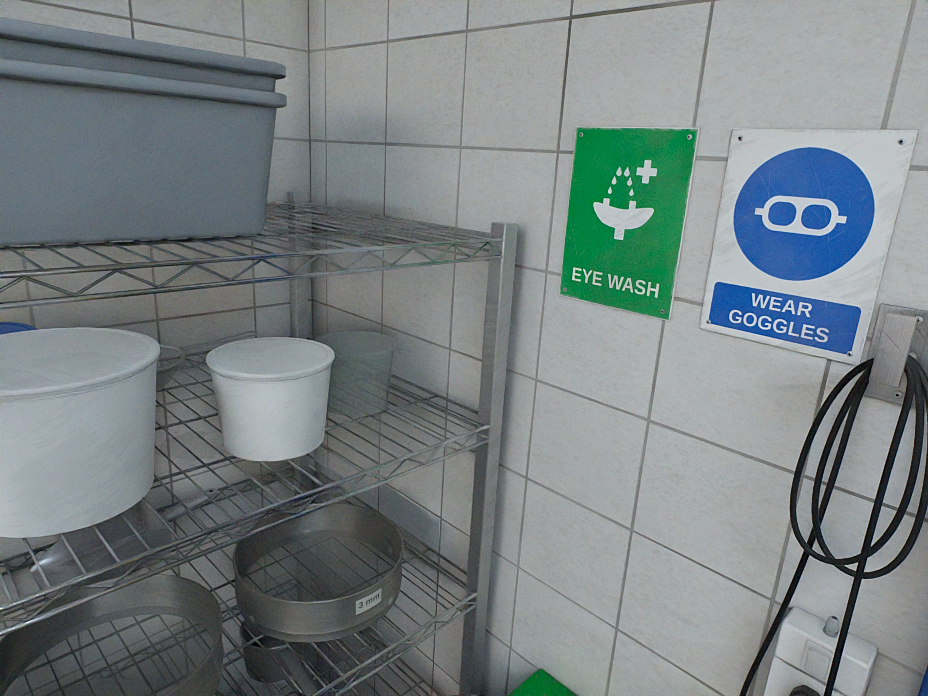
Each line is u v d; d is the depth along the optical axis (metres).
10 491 0.631
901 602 0.679
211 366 0.813
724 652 0.840
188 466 1.320
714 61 0.725
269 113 0.748
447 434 1.174
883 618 0.695
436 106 1.054
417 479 1.264
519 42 0.914
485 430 1.012
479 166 1.008
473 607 1.097
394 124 1.137
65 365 0.665
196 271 1.233
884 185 0.626
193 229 0.730
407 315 1.200
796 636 0.721
